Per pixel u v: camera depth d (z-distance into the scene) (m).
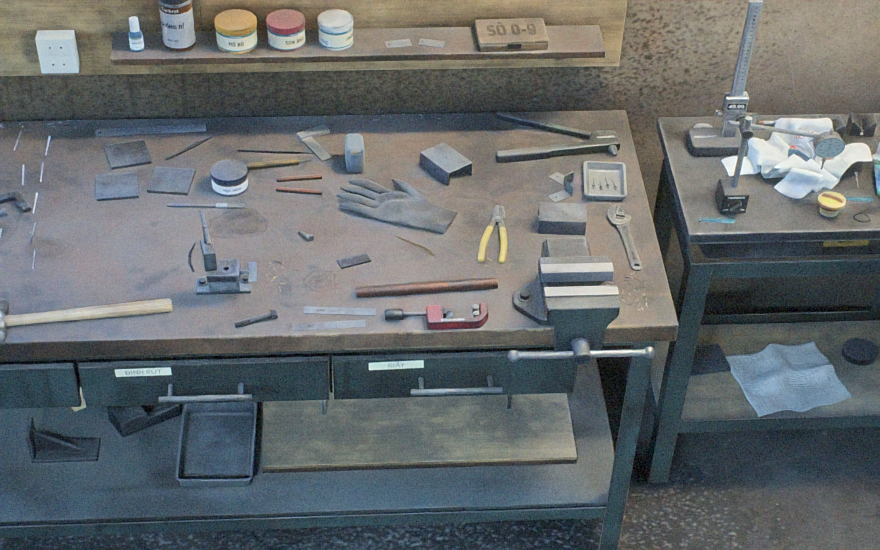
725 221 3.372
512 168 3.548
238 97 3.643
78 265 3.293
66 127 3.615
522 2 3.458
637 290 3.278
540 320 3.190
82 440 3.770
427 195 3.476
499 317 3.213
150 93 3.620
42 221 3.387
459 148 3.594
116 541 3.832
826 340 4.069
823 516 3.935
